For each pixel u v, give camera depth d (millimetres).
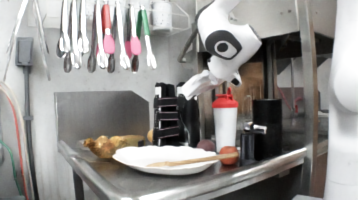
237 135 1347
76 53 893
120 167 808
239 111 1456
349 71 370
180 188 517
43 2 1076
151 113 1323
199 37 1251
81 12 945
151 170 686
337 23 458
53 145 1103
